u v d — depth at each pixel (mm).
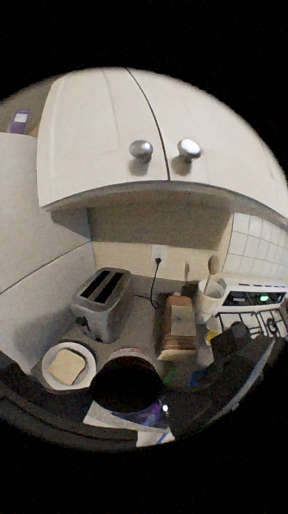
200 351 218
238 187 59
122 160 120
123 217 475
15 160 144
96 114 78
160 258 476
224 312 315
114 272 441
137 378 53
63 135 119
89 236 545
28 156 172
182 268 452
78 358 258
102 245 588
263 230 149
